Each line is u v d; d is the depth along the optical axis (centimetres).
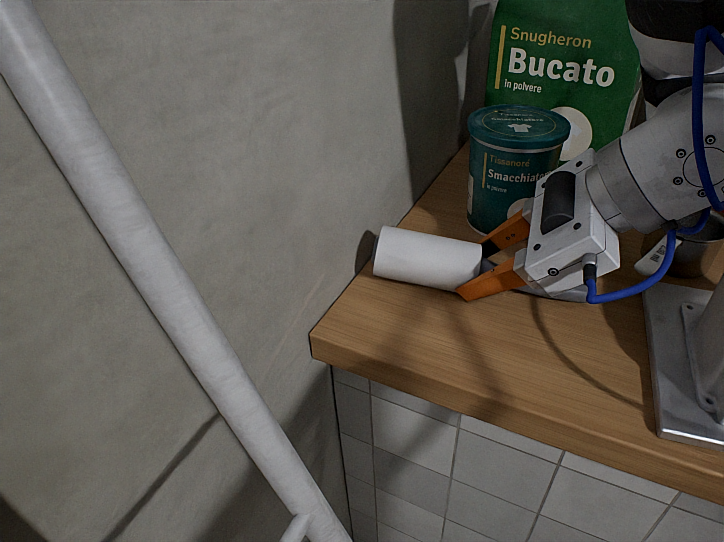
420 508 63.3
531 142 48.7
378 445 58.8
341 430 60.9
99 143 11.4
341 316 48.5
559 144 50.8
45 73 10.4
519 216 47.1
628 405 38.8
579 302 47.7
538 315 47.4
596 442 37.4
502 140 49.4
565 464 45.2
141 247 12.3
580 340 44.6
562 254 36.6
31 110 10.6
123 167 12.0
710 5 25.4
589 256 35.4
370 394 53.3
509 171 51.6
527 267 38.6
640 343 43.9
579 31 57.1
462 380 41.7
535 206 44.2
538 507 51.1
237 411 14.9
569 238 36.6
